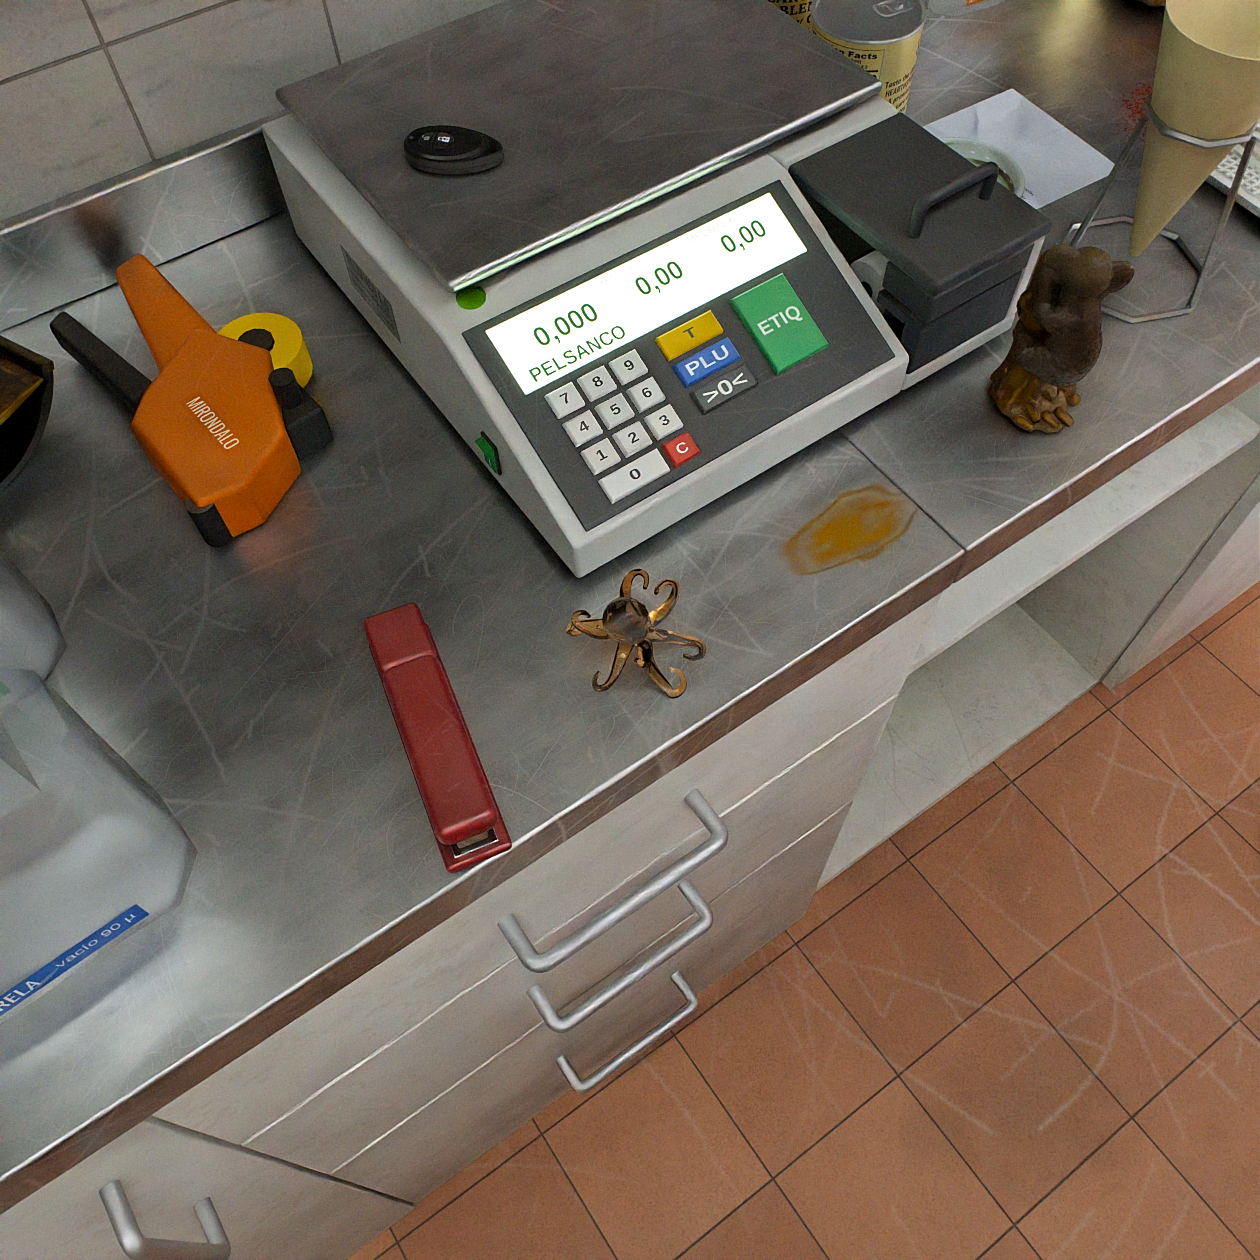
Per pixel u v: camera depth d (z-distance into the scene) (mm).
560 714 607
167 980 534
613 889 749
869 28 765
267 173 801
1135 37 939
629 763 591
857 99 703
